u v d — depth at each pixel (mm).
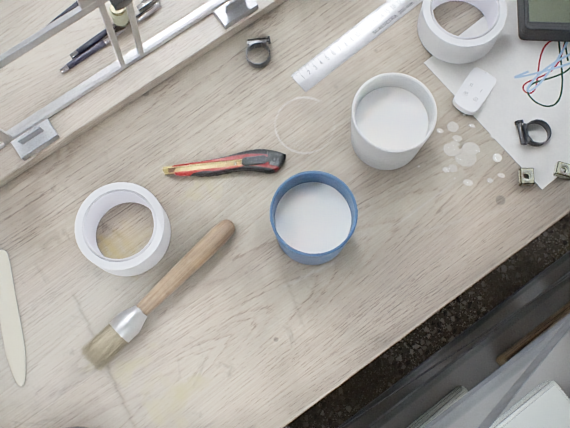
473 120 873
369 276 826
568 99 877
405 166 859
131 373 803
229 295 823
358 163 861
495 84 884
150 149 871
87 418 791
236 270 830
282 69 895
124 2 573
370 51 899
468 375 1134
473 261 828
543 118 871
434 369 1526
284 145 869
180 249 838
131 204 853
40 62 884
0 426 790
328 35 906
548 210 842
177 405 793
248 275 829
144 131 877
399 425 1117
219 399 794
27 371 805
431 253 831
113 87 873
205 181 859
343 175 858
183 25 837
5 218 852
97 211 828
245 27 911
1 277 828
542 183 850
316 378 797
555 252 1737
